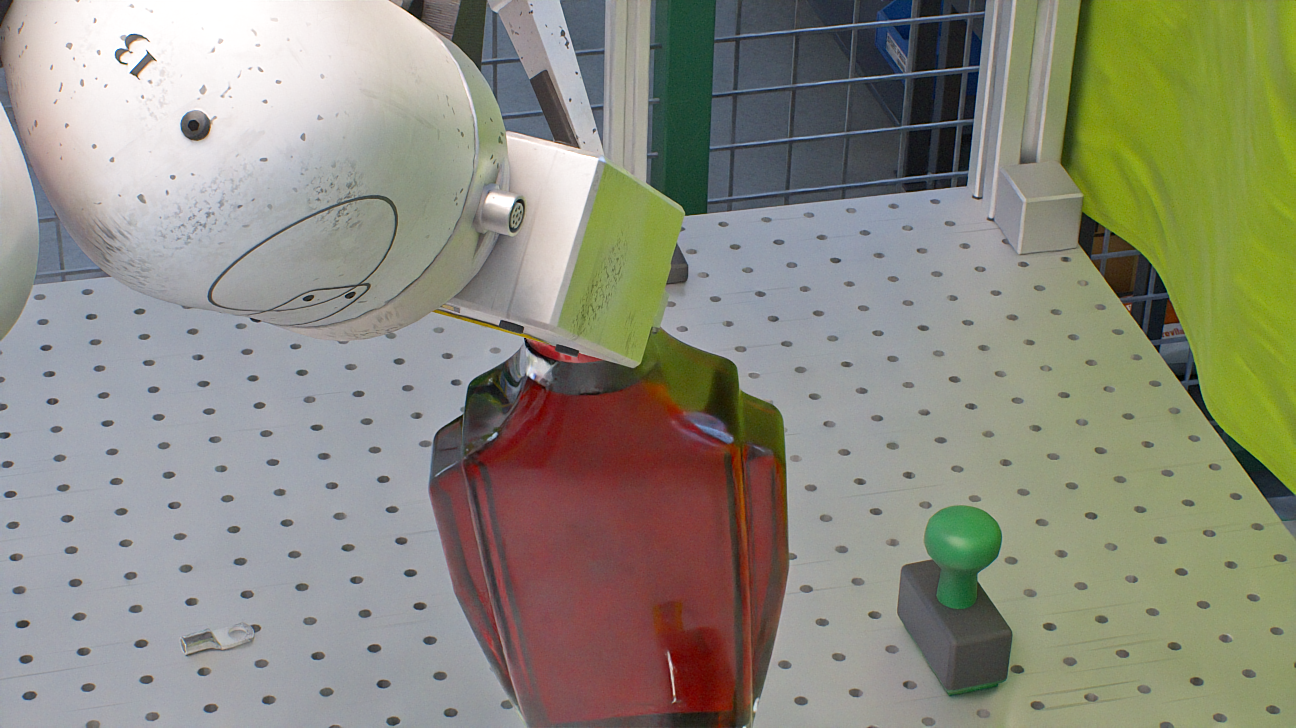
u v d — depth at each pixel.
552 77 0.825
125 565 1.277
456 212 0.601
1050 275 1.514
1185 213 1.462
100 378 1.406
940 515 1.199
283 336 1.443
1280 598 1.279
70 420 1.374
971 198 1.583
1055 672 1.230
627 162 1.475
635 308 0.680
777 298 1.487
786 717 1.199
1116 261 2.848
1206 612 1.268
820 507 1.329
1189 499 1.342
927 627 1.217
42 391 1.394
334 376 1.413
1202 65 1.423
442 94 0.589
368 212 0.563
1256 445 1.370
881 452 1.369
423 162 0.575
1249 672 1.236
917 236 1.546
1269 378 1.347
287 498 1.324
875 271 1.513
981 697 1.214
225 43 0.534
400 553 1.290
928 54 3.081
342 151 0.544
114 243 0.546
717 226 1.549
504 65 3.403
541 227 0.638
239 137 0.533
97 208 0.543
